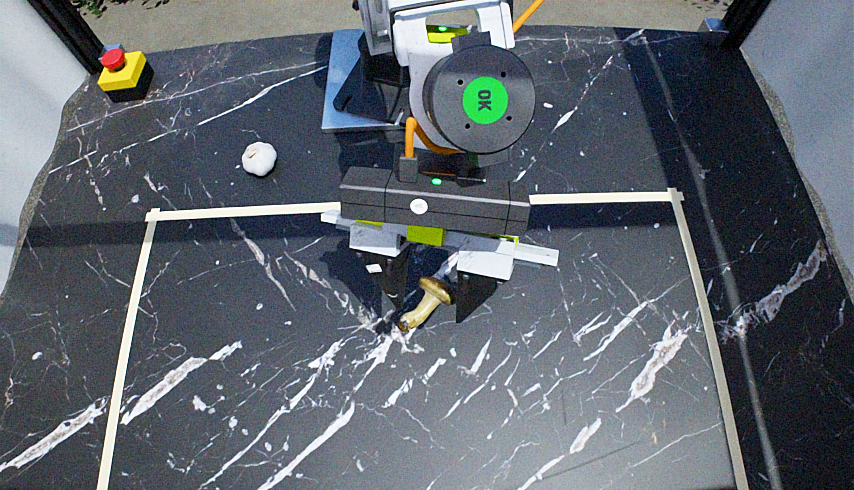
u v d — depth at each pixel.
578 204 0.631
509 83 0.253
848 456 0.470
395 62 0.653
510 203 0.292
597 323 0.559
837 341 0.529
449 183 0.308
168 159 0.692
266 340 0.564
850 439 0.478
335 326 0.570
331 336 0.565
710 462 0.479
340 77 0.728
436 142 0.337
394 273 0.400
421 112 0.300
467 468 0.494
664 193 0.634
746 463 0.475
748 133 0.678
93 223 0.648
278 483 0.491
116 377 0.546
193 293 0.594
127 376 0.547
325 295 0.587
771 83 0.718
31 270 0.617
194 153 0.694
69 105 1.729
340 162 0.673
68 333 0.573
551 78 0.732
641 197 0.632
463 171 0.348
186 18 1.928
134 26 1.935
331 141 0.691
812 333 0.536
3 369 0.552
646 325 0.554
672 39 0.772
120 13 1.990
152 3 2.003
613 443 0.497
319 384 0.540
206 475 0.495
